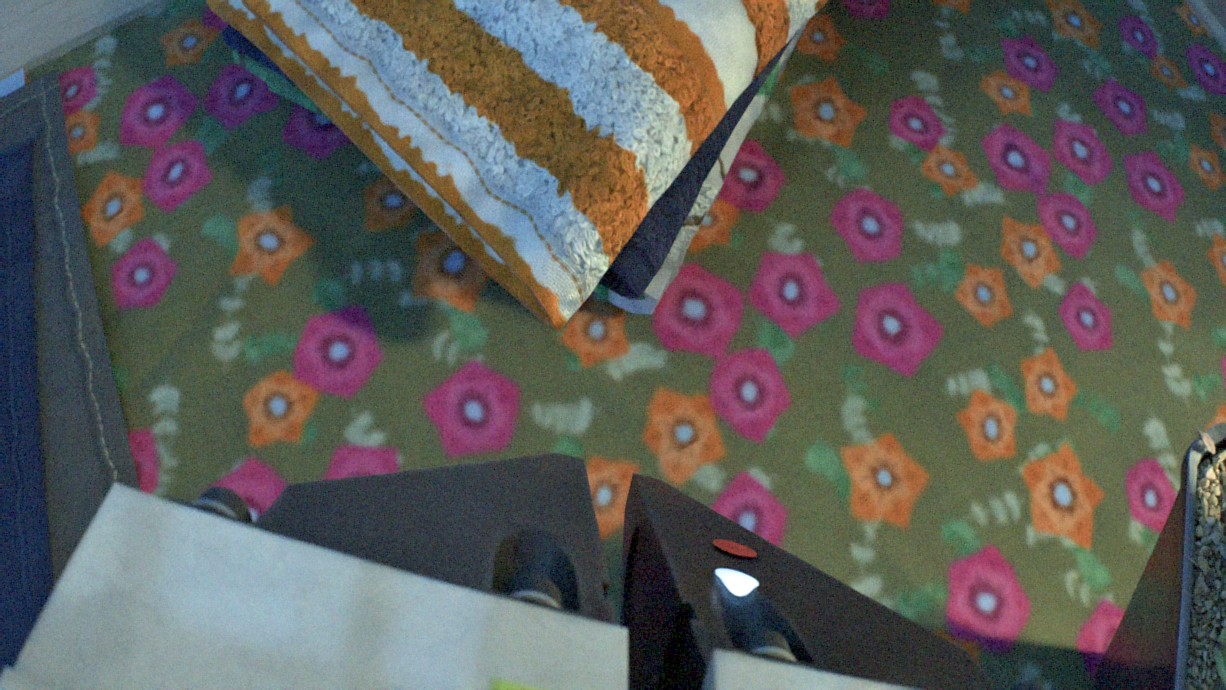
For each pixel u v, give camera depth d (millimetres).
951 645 103
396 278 263
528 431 246
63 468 224
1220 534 175
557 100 250
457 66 259
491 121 254
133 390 240
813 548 239
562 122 249
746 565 114
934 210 292
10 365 234
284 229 267
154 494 228
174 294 254
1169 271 293
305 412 242
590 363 257
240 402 242
